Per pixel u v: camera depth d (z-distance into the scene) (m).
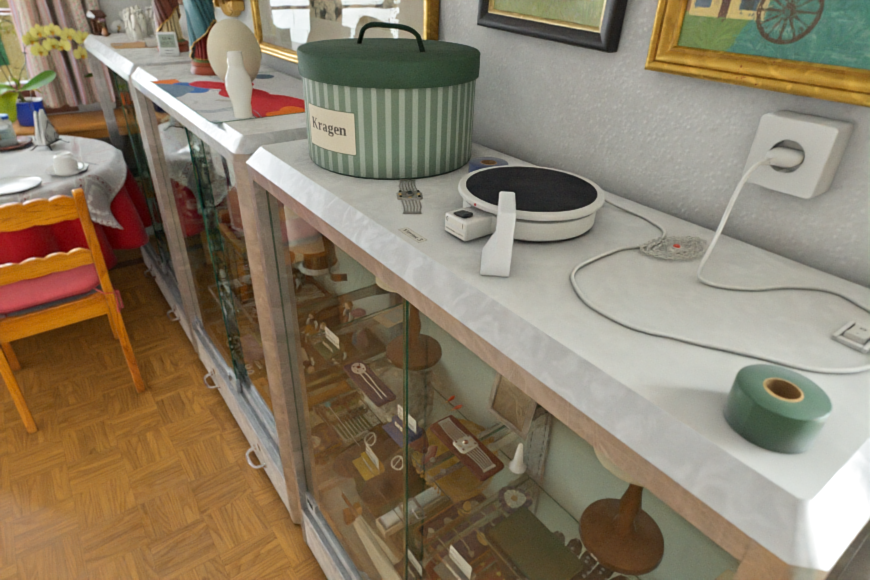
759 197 0.705
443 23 1.103
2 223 1.690
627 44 0.793
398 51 0.885
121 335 2.078
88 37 2.477
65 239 2.090
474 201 0.699
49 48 2.565
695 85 0.731
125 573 1.545
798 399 0.397
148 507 1.734
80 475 1.834
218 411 2.113
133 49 2.121
